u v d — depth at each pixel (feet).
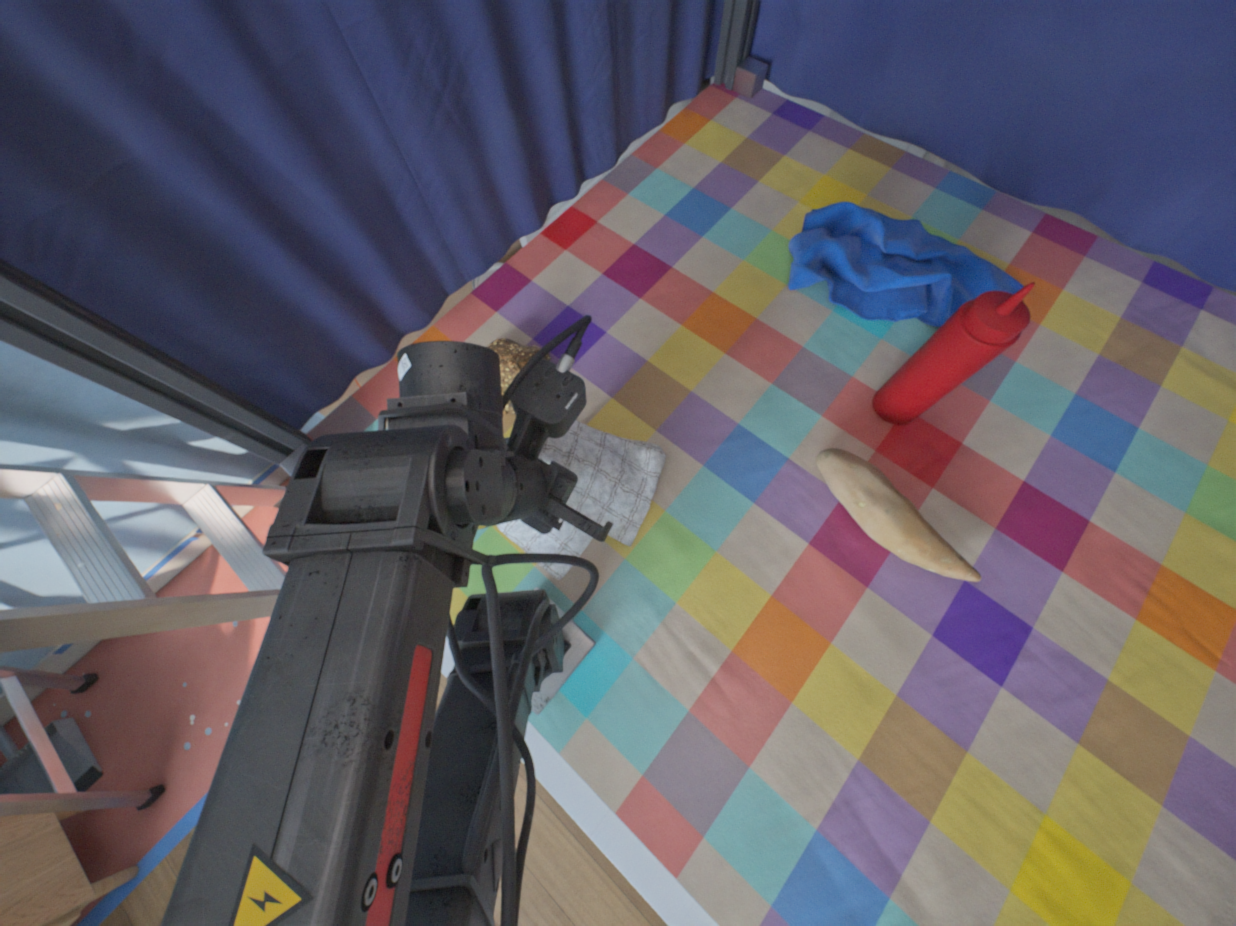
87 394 3.288
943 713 1.412
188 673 4.409
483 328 2.037
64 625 2.446
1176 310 1.886
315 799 0.418
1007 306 1.224
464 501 0.633
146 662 4.467
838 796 1.350
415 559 0.558
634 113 2.302
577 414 1.132
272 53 1.151
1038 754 1.362
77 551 2.910
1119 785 1.325
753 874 1.295
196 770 4.105
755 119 2.444
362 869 0.409
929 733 1.395
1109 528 1.586
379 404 1.922
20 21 0.845
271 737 0.448
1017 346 1.864
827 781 1.365
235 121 1.176
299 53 1.198
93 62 0.932
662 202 2.259
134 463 3.819
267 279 1.455
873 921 1.245
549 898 3.647
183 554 4.685
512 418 1.865
